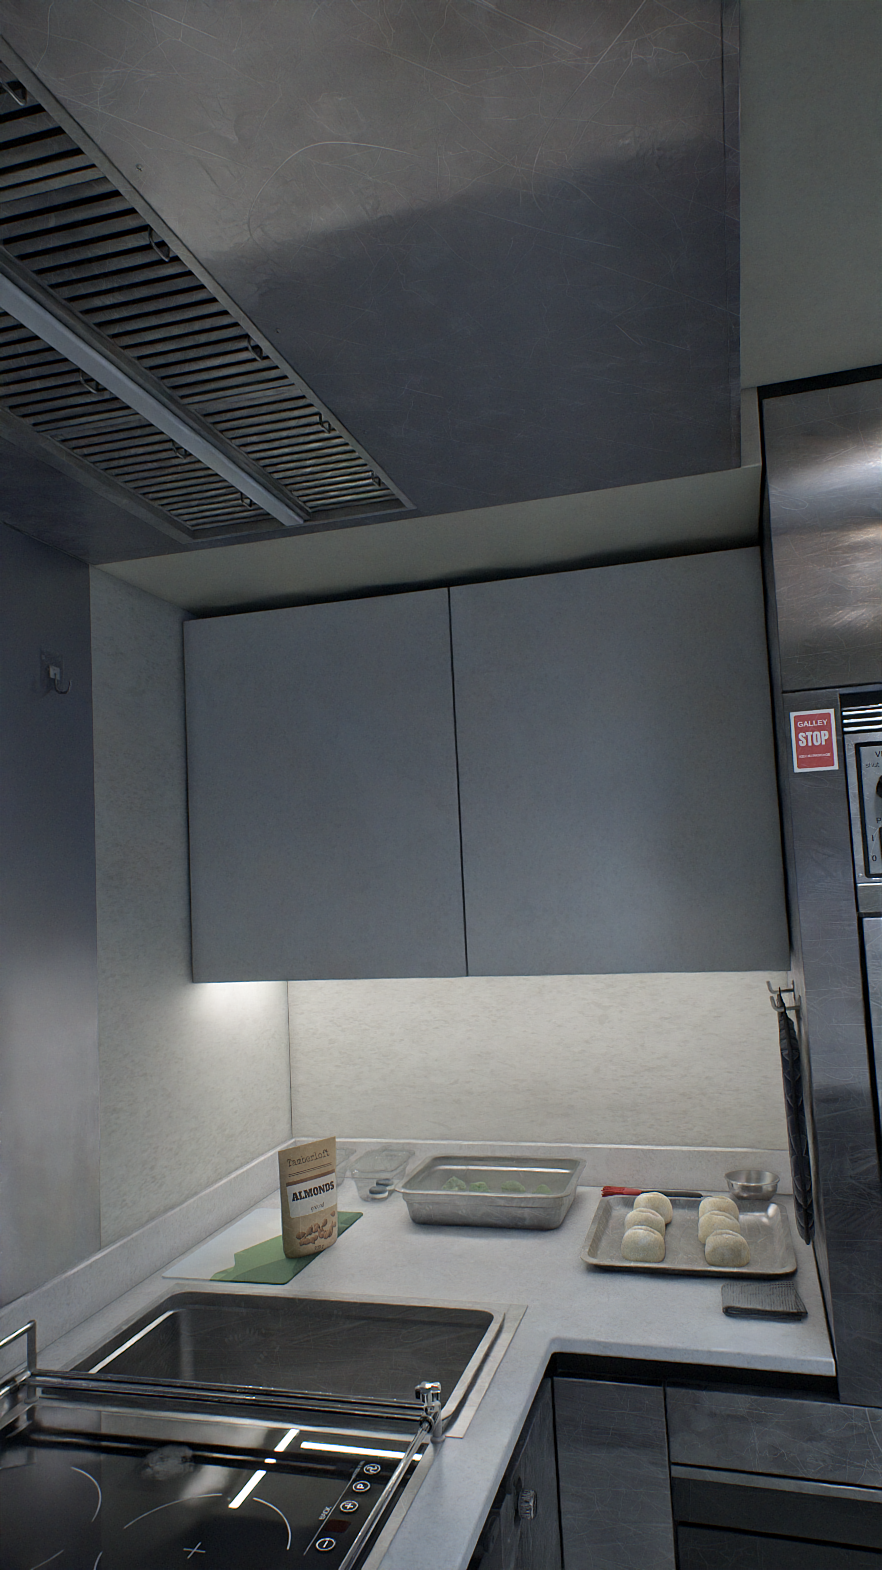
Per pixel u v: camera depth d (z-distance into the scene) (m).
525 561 1.791
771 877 1.649
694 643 1.707
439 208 0.860
